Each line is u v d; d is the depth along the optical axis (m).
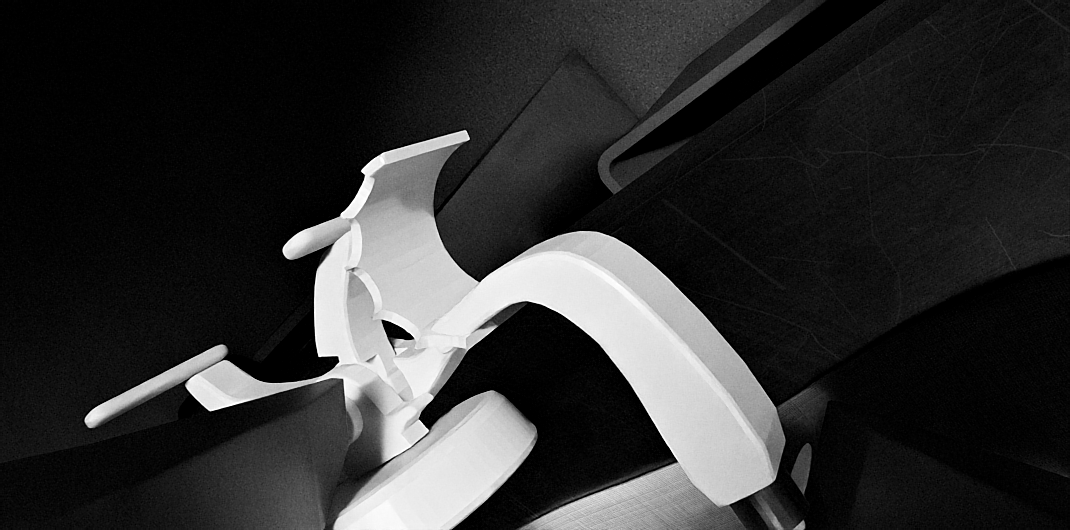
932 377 0.197
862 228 0.183
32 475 0.056
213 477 0.069
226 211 1.546
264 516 0.079
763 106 0.191
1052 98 0.154
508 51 1.192
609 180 0.908
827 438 0.102
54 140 1.598
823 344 0.203
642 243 0.203
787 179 0.182
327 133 1.371
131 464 0.061
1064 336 0.179
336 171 1.410
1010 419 0.196
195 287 1.700
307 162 1.418
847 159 0.175
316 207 1.469
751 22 0.981
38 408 2.259
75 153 1.598
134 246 1.694
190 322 1.772
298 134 1.391
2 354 2.161
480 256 0.806
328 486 0.097
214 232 1.589
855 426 0.092
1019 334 0.182
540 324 0.227
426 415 0.263
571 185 0.978
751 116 0.192
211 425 0.075
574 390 0.237
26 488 0.053
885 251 0.184
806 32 1.039
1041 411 0.192
